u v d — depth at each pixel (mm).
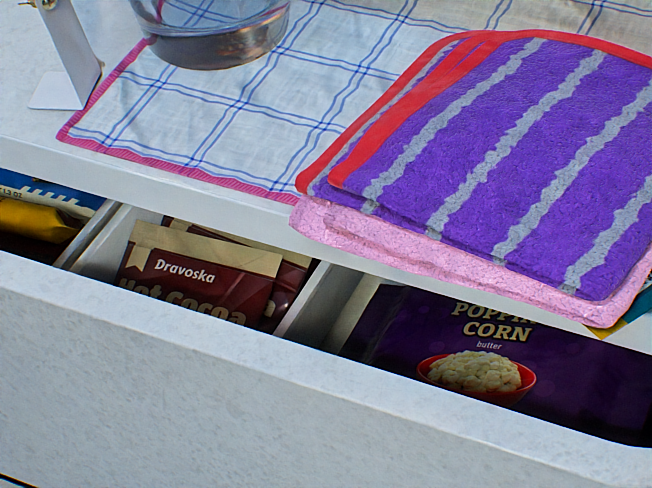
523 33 594
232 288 734
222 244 748
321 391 577
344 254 551
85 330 625
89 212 801
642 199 508
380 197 526
